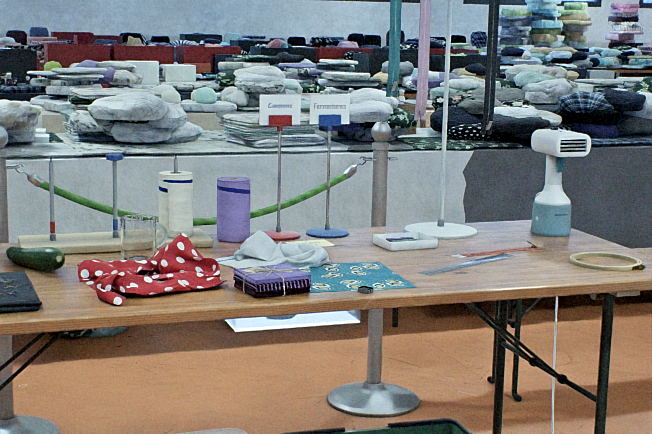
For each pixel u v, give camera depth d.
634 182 4.923
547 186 2.866
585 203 4.855
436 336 4.615
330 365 4.202
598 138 4.999
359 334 4.619
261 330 4.647
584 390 2.618
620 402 3.868
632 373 4.190
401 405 3.719
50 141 4.475
